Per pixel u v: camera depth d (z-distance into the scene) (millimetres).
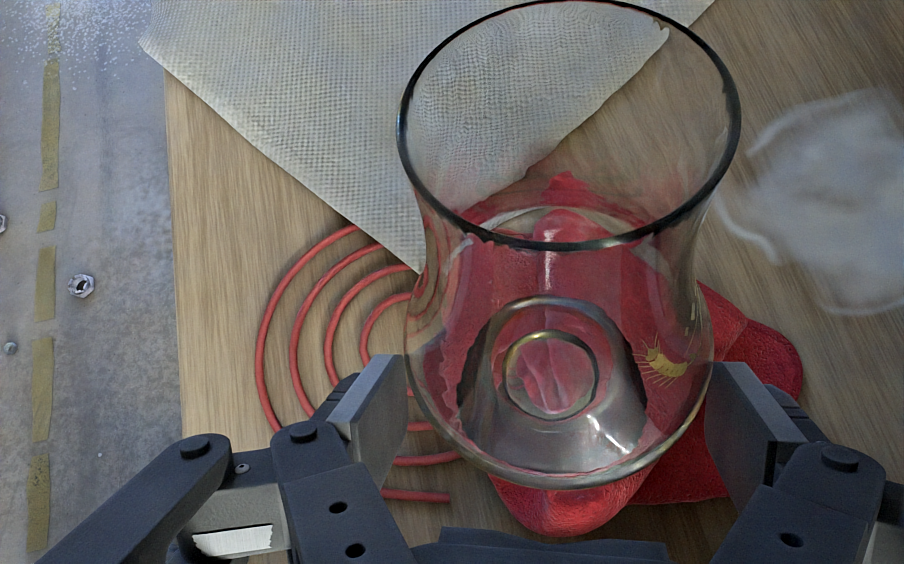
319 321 282
